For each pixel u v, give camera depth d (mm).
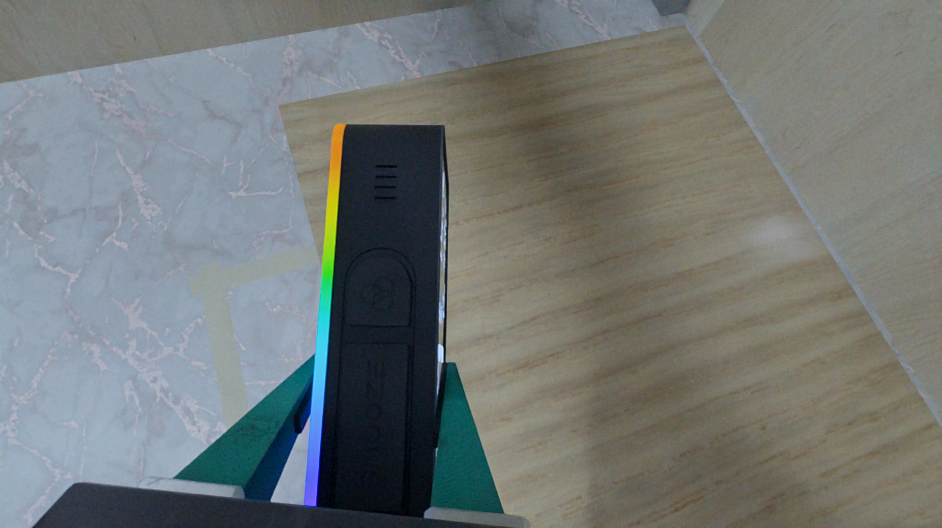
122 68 554
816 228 579
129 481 408
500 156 563
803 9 530
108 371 437
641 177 574
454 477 116
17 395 422
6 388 423
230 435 122
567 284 514
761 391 494
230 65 571
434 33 624
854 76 500
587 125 593
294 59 585
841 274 556
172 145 525
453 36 625
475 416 455
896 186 491
